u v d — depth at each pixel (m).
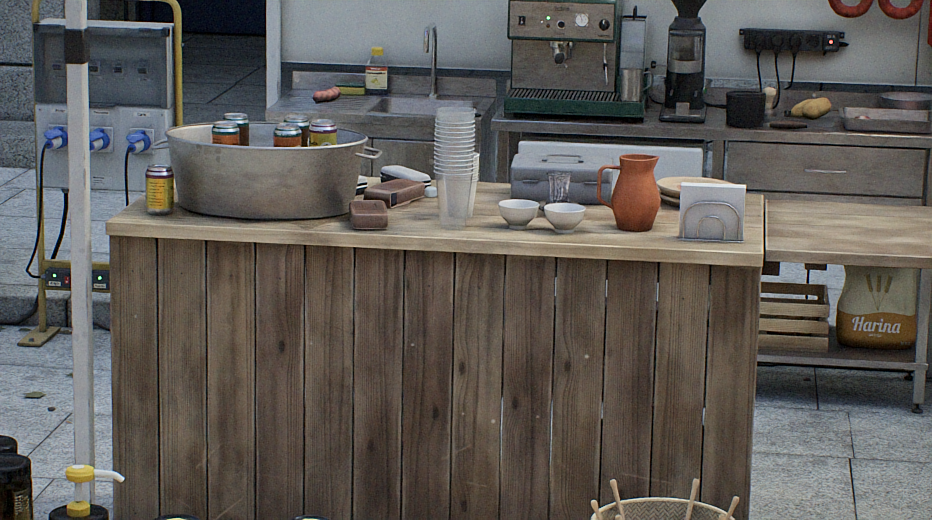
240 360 5.313
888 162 6.744
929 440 6.658
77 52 5.154
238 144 5.350
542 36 6.860
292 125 5.349
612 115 6.843
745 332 5.147
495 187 5.745
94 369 7.204
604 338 5.615
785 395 7.074
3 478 3.338
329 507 5.368
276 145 5.325
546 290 5.183
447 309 5.223
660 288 5.149
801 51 7.134
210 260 5.268
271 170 5.260
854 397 7.072
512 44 7.012
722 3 7.132
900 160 6.738
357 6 7.278
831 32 7.074
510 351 5.226
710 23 7.150
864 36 7.100
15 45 10.197
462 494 5.319
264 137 5.568
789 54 7.141
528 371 5.232
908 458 6.487
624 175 5.252
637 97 6.837
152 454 5.394
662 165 6.831
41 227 7.493
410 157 6.922
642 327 5.175
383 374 5.277
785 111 7.065
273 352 5.299
